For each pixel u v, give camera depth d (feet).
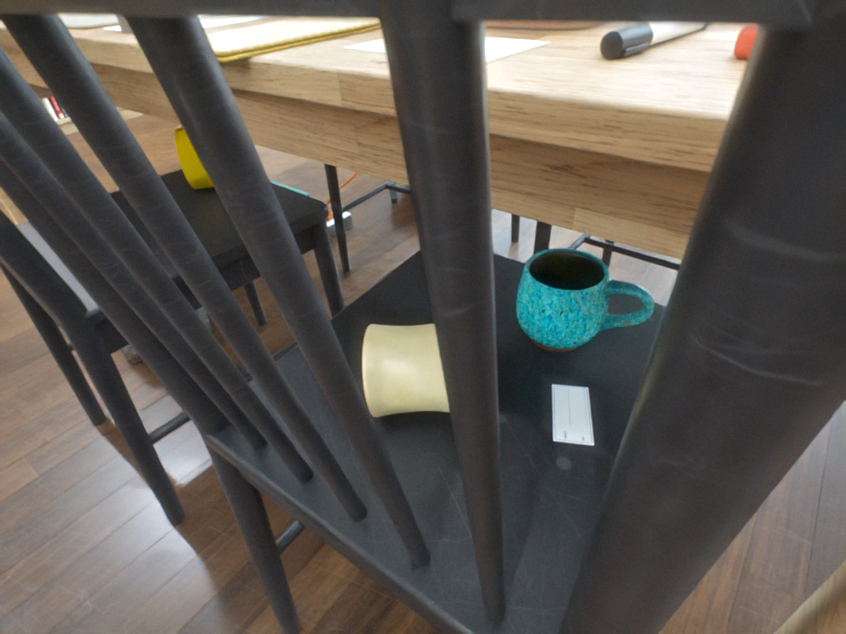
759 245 0.180
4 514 2.966
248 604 2.490
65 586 2.606
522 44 1.074
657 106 0.674
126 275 0.961
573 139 0.765
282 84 1.120
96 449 3.328
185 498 2.994
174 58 0.313
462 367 0.358
